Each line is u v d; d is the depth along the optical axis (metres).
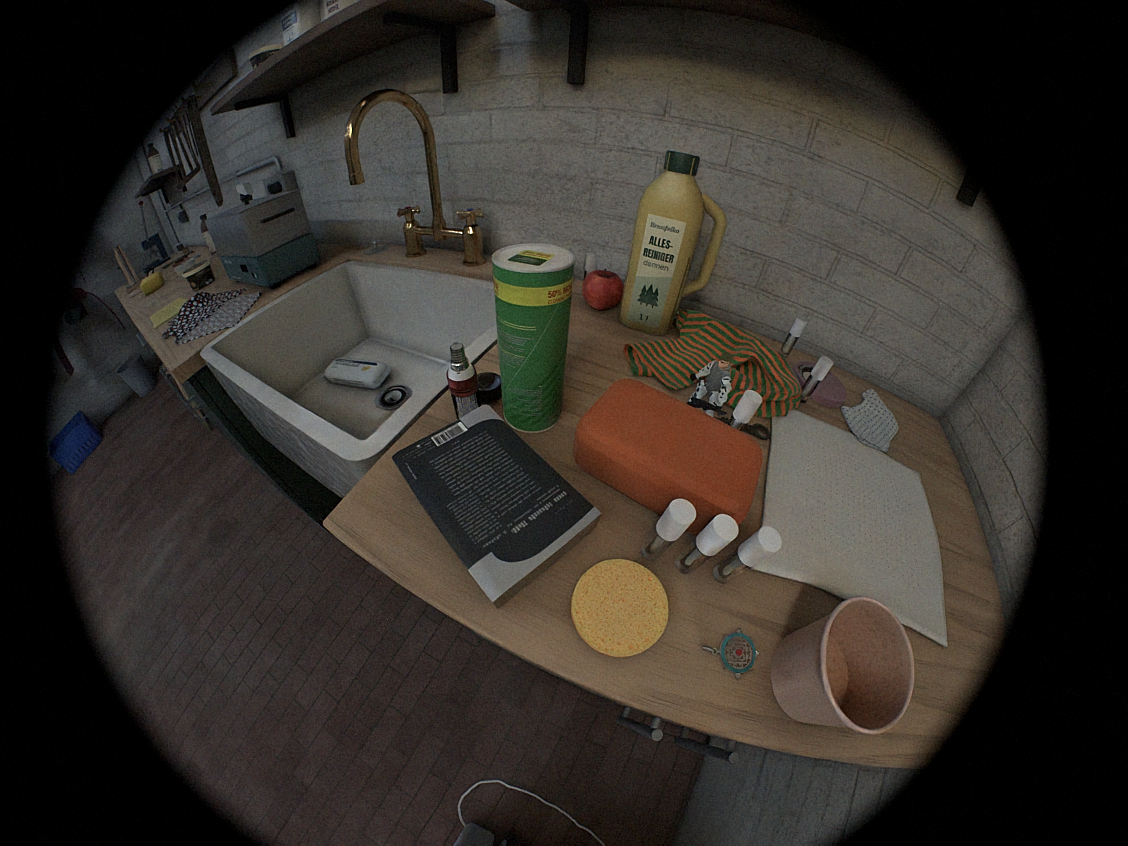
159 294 0.772
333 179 0.685
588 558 0.263
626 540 0.275
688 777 0.667
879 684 0.145
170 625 0.776
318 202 0.764
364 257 0.712
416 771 0.666
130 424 1.462
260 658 0.802
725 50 0.258
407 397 0.714
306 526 1.162
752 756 0.533
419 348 0.814
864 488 0.308
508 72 0.391
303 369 0.713
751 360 0.423
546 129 0.451
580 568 0.258
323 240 0.874
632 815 0.602
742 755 0.567
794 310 0.483
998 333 0.269
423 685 0.843
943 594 0.208
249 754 0.578
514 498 0.266
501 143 0.497
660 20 0.258
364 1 0.209
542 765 0.709
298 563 1.057
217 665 0.741
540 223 0.591
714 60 0.276
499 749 0.735
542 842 0.551
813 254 0.406
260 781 0.529
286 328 0.630
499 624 0.226
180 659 0.707
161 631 0.747
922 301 0.340
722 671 0.201
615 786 0.665
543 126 0.449
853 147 0.267
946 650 0.172
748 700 0.184
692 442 0.273
